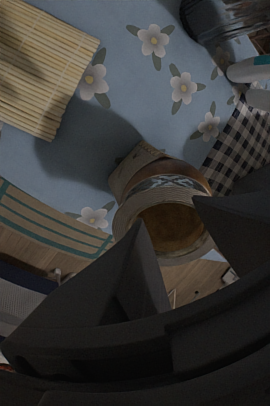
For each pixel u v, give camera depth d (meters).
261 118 0.316
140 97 0.213
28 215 0.889
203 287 1.651
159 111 0.224
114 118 0.201
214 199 0.069
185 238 0.139
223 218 0.055
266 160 0.337
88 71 0.187
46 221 0.937
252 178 0.284
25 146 0.162
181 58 0.234
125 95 0.205
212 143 0.264
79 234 1.027
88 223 0.193
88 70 0.187
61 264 0.967
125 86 0.205
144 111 0.216
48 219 0.943
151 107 0.219
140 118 0.214
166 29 0.223
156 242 0.139
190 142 0.246
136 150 0.201
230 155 0.283
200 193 0.114
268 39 1.732
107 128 0.198
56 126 0.166
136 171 0.154
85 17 0.182
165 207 0.187
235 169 0.292
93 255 1.067
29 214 0.892
